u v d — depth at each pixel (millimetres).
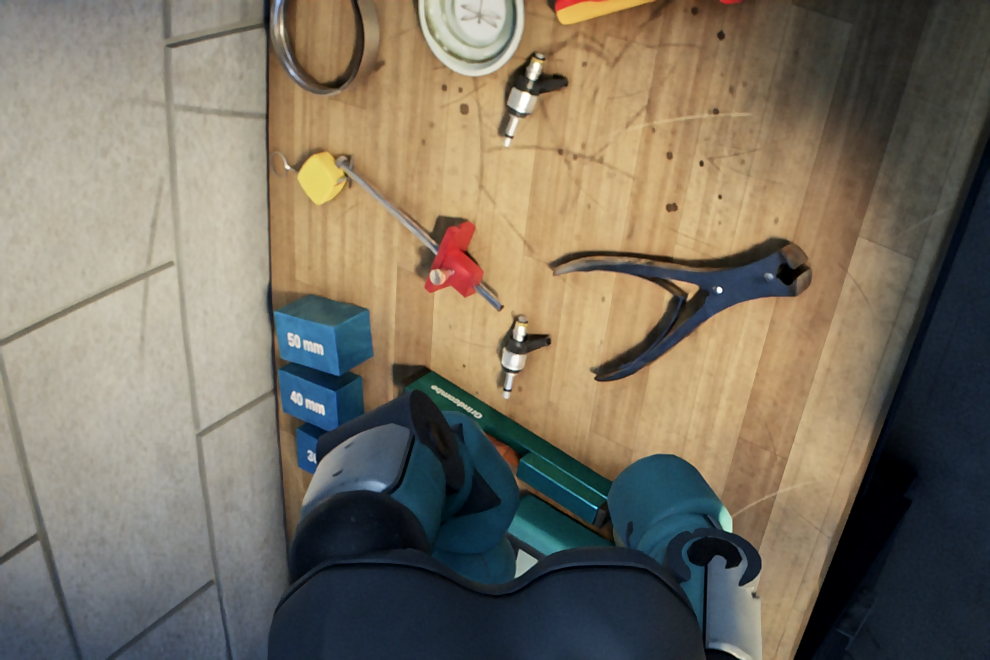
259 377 1019
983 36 548
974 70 563
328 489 175
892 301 680
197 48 727
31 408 761
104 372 820
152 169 755
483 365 881
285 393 965
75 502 858
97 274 759
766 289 696
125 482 908
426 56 721
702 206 701
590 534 926
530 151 734
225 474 1043
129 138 716
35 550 836
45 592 870
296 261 910
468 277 795
